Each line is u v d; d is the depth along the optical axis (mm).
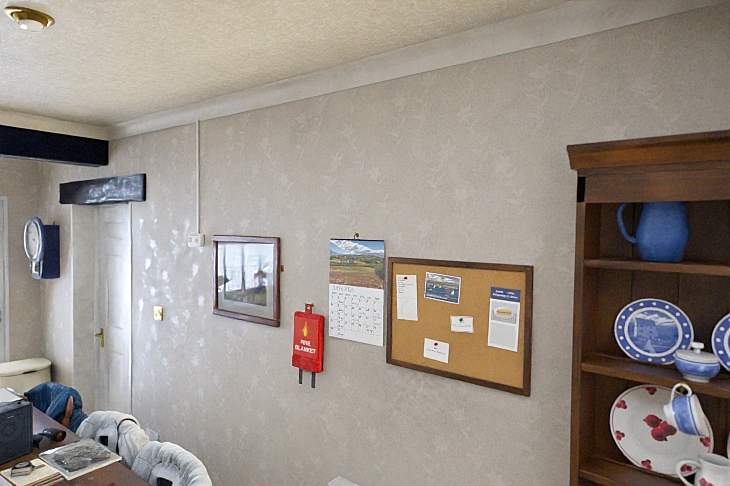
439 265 1703
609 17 1355
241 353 2456
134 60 1892
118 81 2179
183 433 2811
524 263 1530
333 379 2060
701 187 1076
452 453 1709
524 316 1518
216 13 1459
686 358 1114
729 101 1206
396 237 1837
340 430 2041
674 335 1241
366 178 1922
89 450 2143
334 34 1601
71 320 3783
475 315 1628
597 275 1355
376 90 1881
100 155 3286
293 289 2204
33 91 2386
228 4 1397
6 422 2099
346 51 1754
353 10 1422
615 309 1341
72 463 2042
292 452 2232
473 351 1636
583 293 1241
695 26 1246
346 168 1987
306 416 2169
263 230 2327
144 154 3023
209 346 2632
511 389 1549
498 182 1578
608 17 1357
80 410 2754
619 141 1133
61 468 2040
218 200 2550
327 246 2064
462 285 1656
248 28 1564
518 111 1532
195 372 2722
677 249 1146
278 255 2238
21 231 4060
